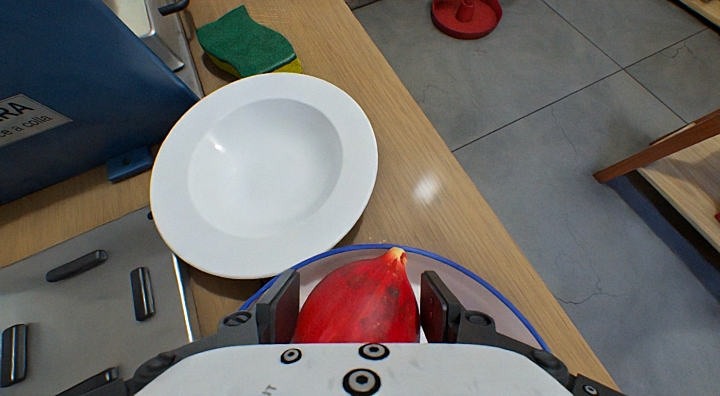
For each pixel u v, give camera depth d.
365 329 0.108
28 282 0.190
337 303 0.116
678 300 0.984
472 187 0.223
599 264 1.039
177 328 0.176
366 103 0.260
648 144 1.239
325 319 0.113
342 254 0.159
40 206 0.225
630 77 1.396
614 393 0.068
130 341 0.174
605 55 1.459
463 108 1.343
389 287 0.123
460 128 1.297
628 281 1.013
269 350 0.062
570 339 0.179
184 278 0.193
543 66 1.439
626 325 0.956
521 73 1.423
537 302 0.188
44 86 0.167
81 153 0.218
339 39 0.295
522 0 1.652
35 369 0.169
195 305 0.192
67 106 0.183
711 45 1.469
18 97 0.165
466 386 0.050
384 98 0.261
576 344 0.178
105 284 0.188
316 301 0.123
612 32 1.526
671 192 0.949
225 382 0.051
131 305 0.182
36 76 0.160
